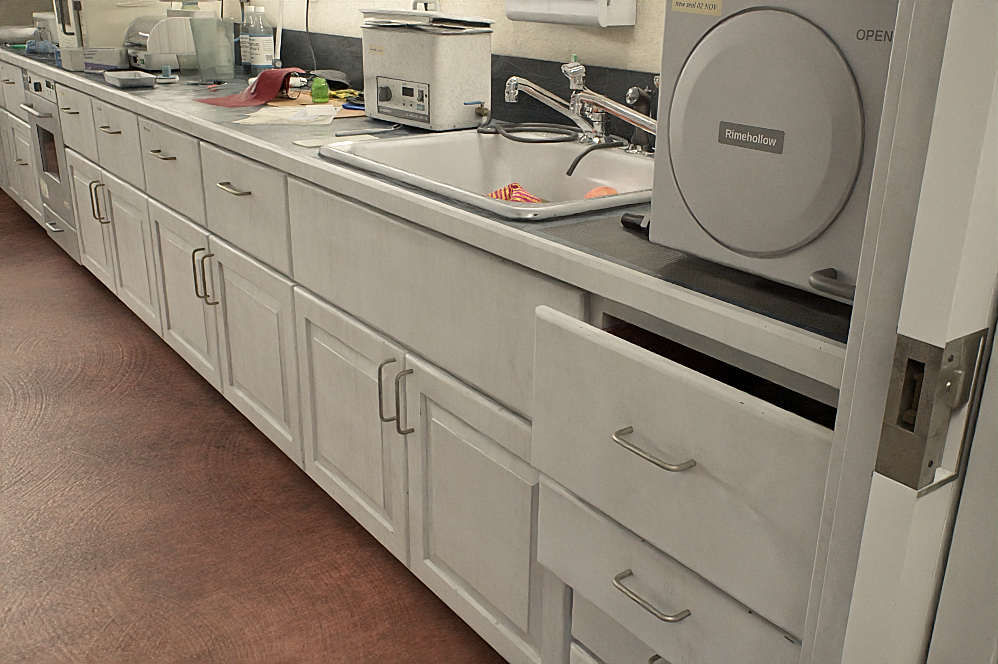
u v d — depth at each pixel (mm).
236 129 2152
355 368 1856
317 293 1986
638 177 1783
